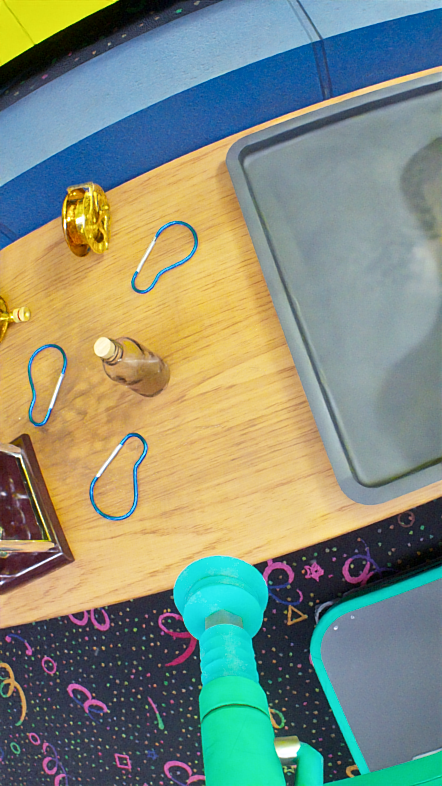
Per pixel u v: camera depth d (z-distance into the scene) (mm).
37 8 414
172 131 545
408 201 528
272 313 515
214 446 487
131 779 1144
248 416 491
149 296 536
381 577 1257
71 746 1183
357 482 444
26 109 529
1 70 568
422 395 475
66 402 516
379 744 911
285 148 562
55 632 1290
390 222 523
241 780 89
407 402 475
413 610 987
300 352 479
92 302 543
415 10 496
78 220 505
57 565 458
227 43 510
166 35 529
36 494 473
